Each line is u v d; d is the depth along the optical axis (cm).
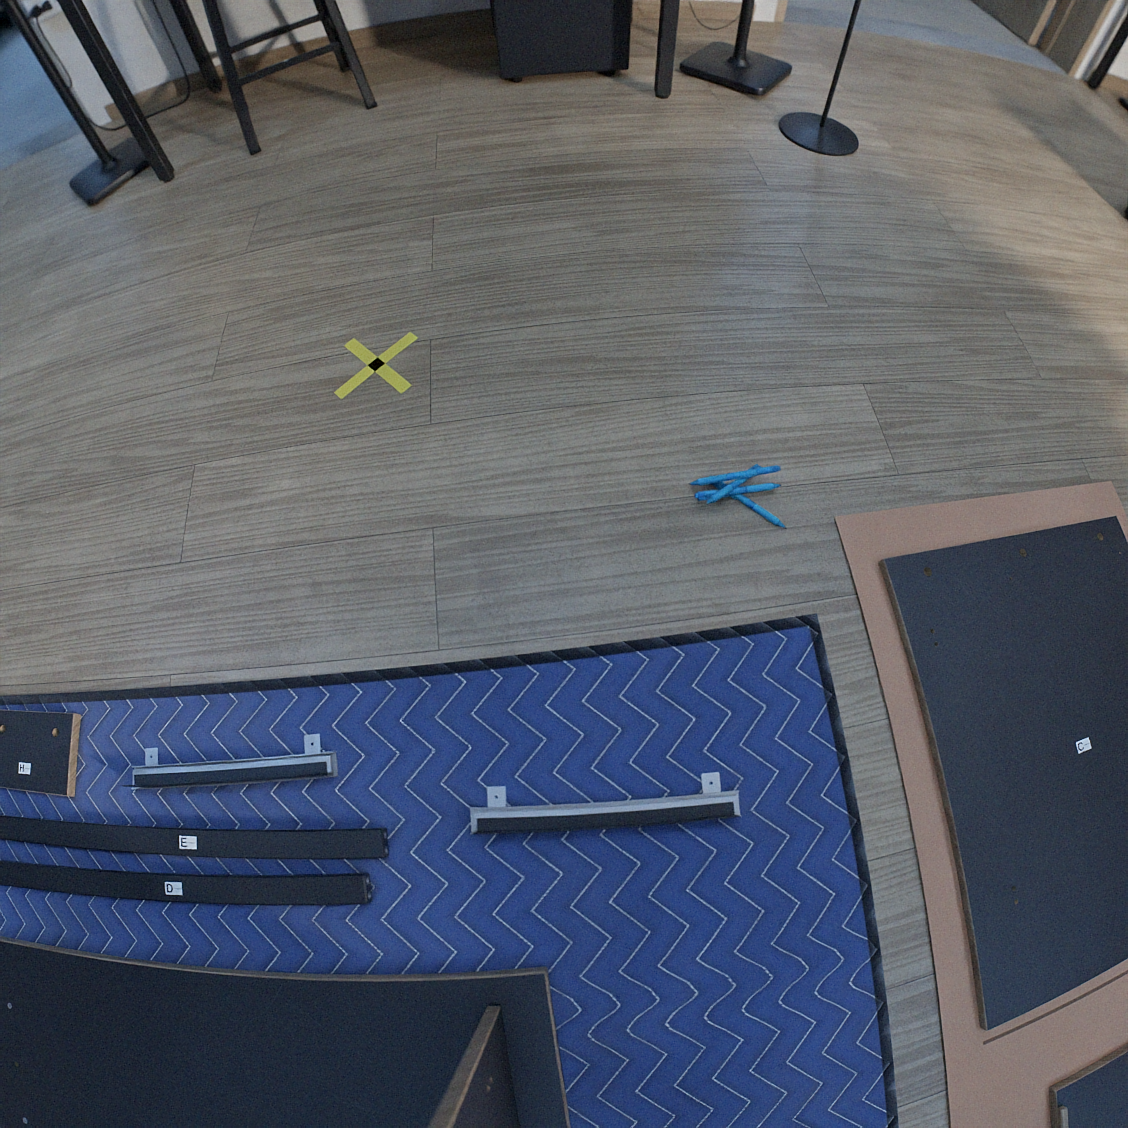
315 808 74.4
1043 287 111.8
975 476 92.7
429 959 67.2
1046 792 70.7
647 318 105.0
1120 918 62.4
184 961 65.3
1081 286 113.0
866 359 101.8
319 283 110.9
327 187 124.1
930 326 105.4
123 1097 54.2
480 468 93.7
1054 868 66.5
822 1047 61.5
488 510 91.0
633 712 79.3
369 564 88.0
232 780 71.4
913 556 84.8
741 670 81.1
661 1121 58.5
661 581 86.5
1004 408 98.2
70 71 131.6
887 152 129.7
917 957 65.6
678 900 70.0
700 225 115.2
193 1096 55.5
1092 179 133.8
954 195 123.6
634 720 78.9
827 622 83.8
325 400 99.5
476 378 100.3
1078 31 153.2
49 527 91.5
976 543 85.4
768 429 95.9
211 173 131.2
